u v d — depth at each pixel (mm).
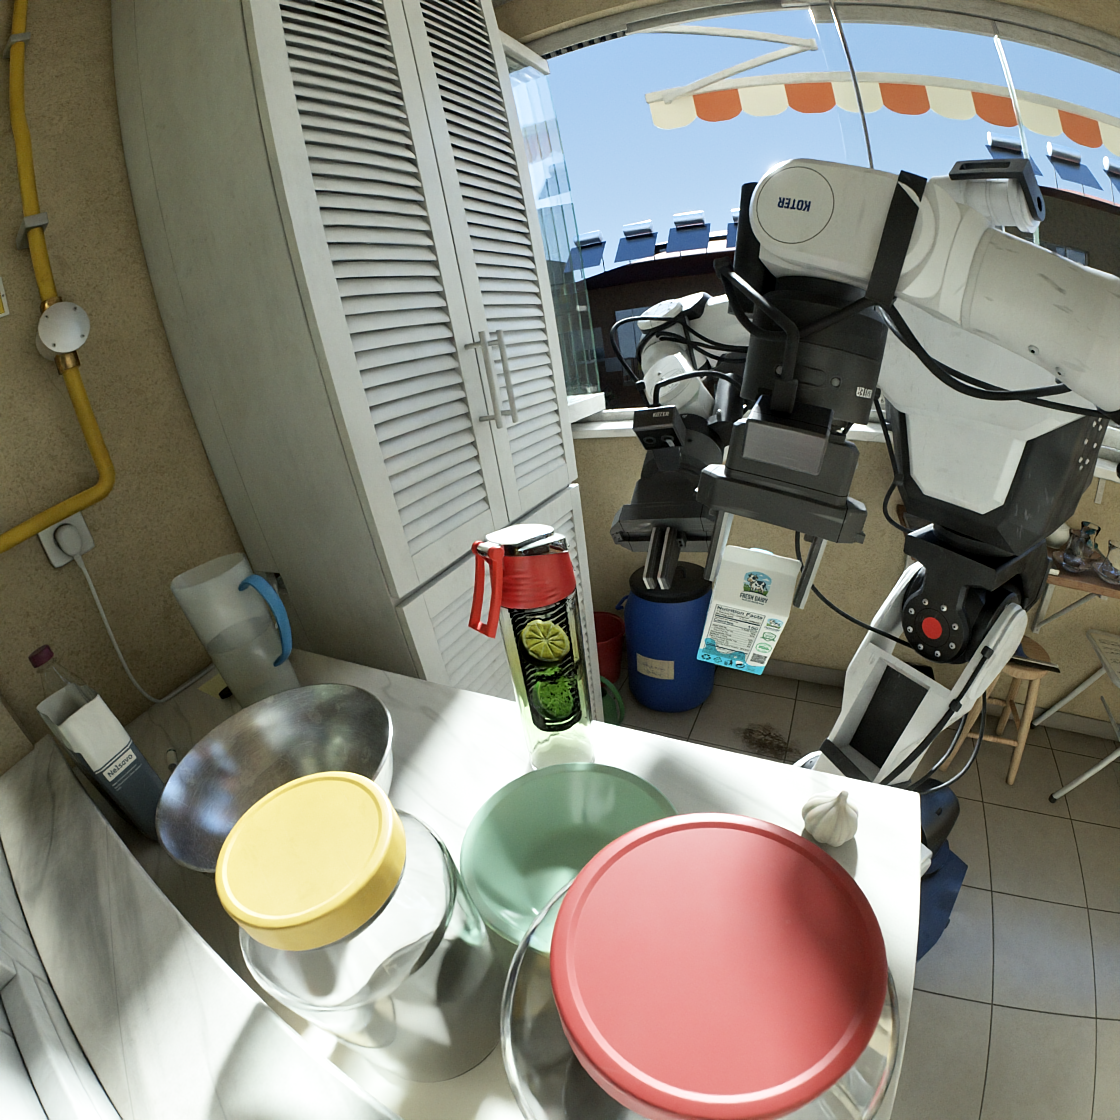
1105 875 838
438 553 807
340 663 794
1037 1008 685
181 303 607
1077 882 869
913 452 448
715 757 494
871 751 638
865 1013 95
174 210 496
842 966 107
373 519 678
